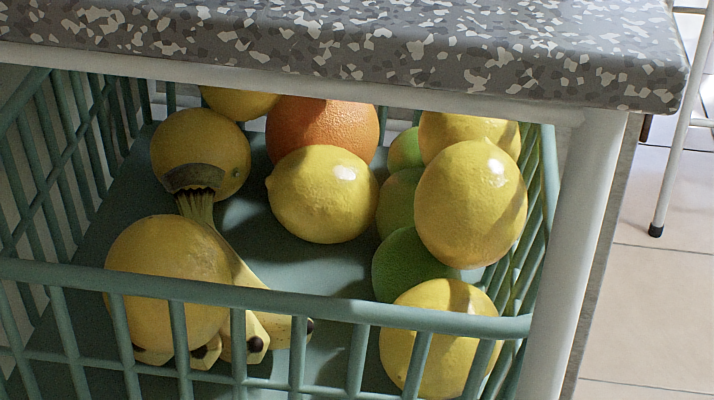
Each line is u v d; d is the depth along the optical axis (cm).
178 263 49.4
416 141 71.7
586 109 37.3
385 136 80.6
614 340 155.5
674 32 37.0
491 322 45.5
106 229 68.0
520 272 55.7
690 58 234.4
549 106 37.5
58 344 59.1
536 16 37.1
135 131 77.0
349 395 49.8
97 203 89.9
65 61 38.4
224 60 36.3
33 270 46.4
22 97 58.4
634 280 167.6
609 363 151.4
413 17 36.3
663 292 165.6
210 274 50.3
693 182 192.4
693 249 175.4
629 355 153.0
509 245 58.0
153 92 82.0
